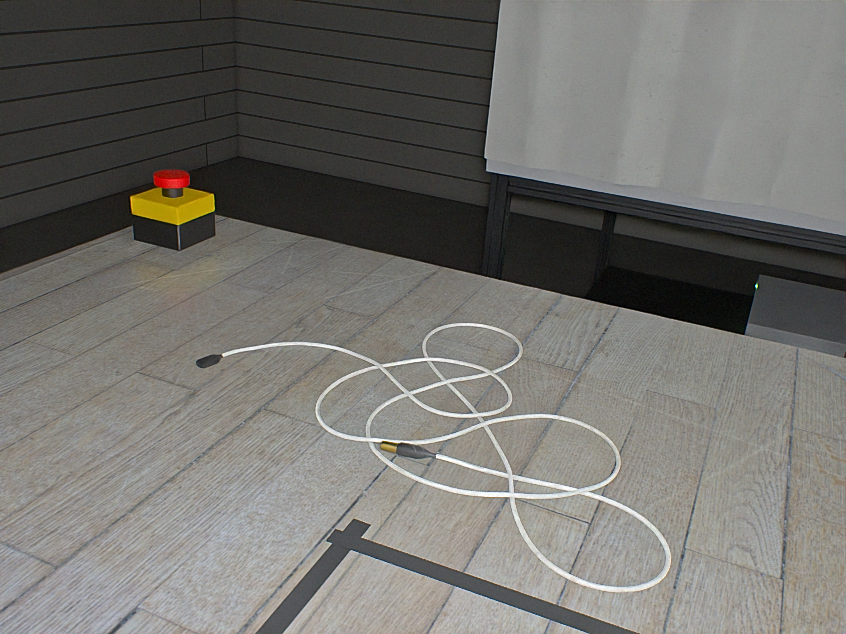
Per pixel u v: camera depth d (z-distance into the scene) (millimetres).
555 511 568
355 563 508
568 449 640
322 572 498
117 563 494
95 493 552
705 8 1386
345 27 4333
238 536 523
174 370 708
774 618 492
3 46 3362
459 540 534
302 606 473
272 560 505
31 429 614
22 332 751
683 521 569
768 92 1387
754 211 1484
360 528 537
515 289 928
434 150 4362
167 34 4164
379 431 644
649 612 488
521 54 1534
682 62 1433
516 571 512
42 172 3675
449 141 4307
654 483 607
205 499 554
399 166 4484
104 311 802
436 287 917
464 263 3576
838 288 3618
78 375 689
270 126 4750
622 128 1492
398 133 4417
